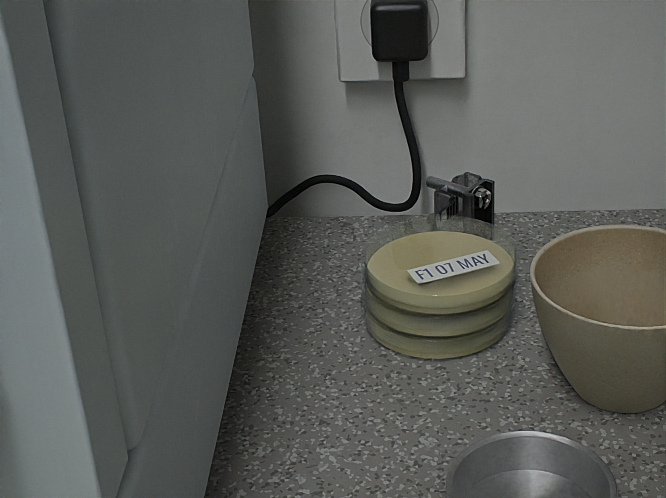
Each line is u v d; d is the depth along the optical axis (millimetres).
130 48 438
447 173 864
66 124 373
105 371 405
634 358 581
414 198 811
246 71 718
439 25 778
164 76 493
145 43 461
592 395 618
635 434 611
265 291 749
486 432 619
